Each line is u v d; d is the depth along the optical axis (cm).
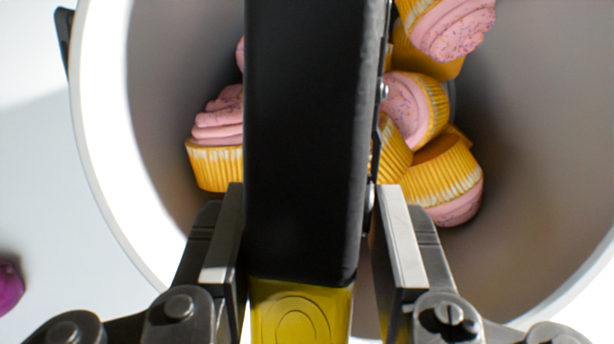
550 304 19.2
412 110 27.4
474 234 27.6
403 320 8.0
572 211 21.4
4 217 47.4
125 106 22.7
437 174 27.2
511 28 28.1
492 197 28.9
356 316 24.1
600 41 20.8
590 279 18.9
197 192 28.2
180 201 25.7
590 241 19.4
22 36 44.5
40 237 47.4
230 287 8.2
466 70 37.3
